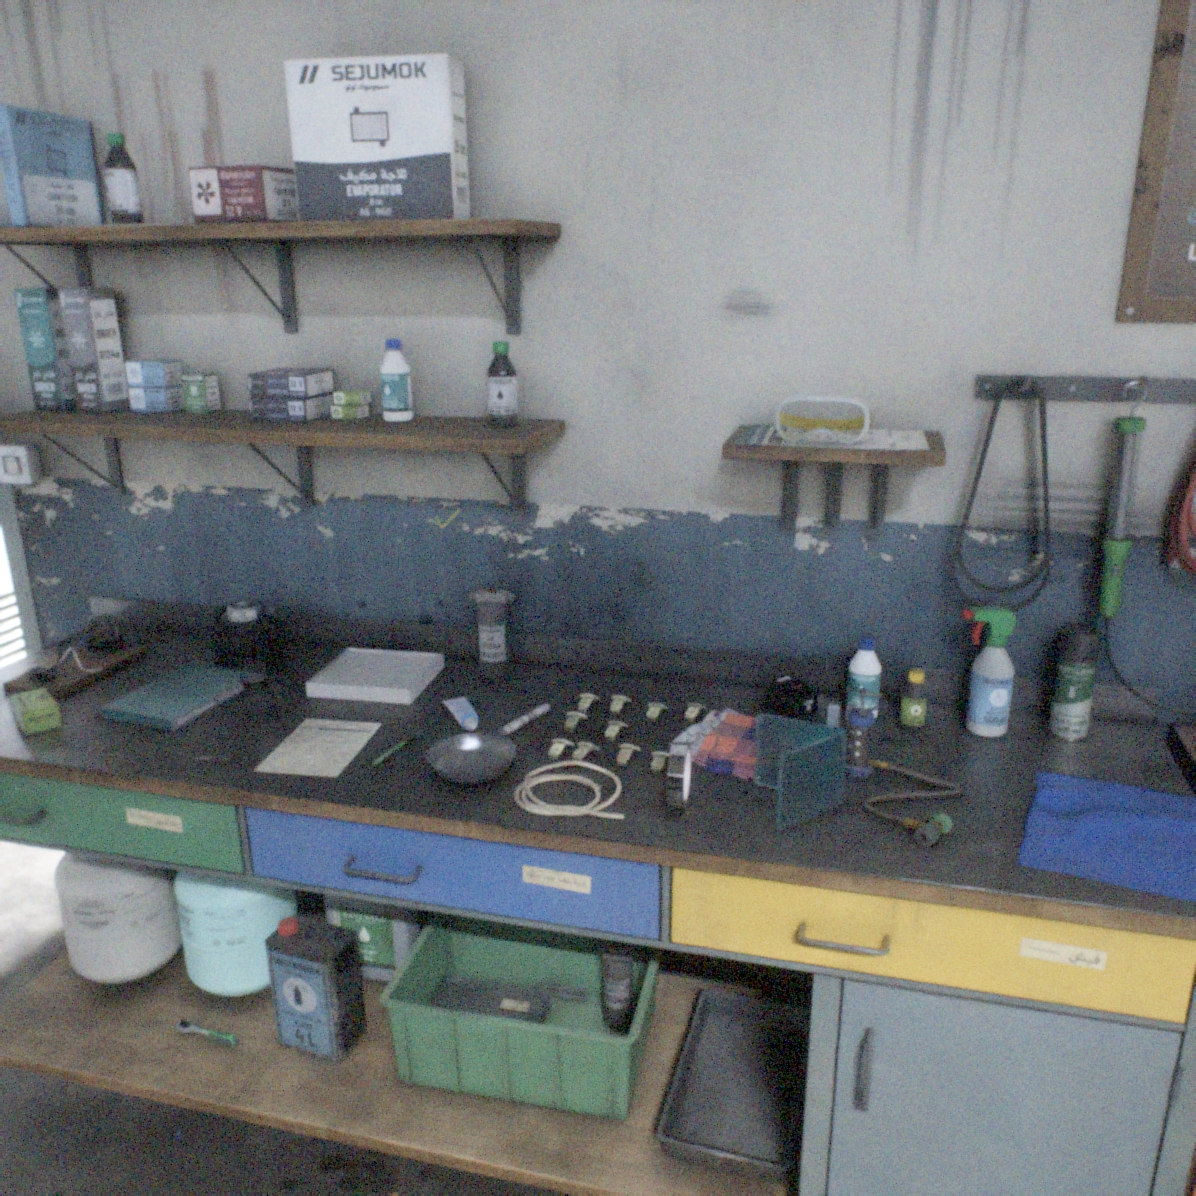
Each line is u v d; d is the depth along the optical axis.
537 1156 1.849
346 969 2.048
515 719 1.930
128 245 2.146
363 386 2.106
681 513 2.013
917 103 1.696
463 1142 1.880
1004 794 1.646
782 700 1.930
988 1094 1.523
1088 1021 1.446
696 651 2.076
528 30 1.817
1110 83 1.619
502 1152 1.858
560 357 1.981
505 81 1.853
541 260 1.934
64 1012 2.216
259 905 2.162
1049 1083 1.492
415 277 2.007
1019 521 1.854
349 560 2.239
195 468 2.269
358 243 2.016
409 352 2.057
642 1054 2.057
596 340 1.953
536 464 2.060
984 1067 1.511
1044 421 1.731
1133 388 1.669
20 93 2.105
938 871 1.440
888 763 1.694
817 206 1.782
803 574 1.987
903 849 1.495
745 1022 2.166
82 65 2.052
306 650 2.283
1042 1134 1.520
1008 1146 1.542
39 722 1.890
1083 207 1.680
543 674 2.139
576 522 2.075
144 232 1.842
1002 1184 1.565
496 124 1.880
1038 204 1.695
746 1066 2.048
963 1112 1.544
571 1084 1.918
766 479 1.949
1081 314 1.728
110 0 1.997
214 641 2.124
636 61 1.787
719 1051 2.087
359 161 1.826
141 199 2.107
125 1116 2.186
